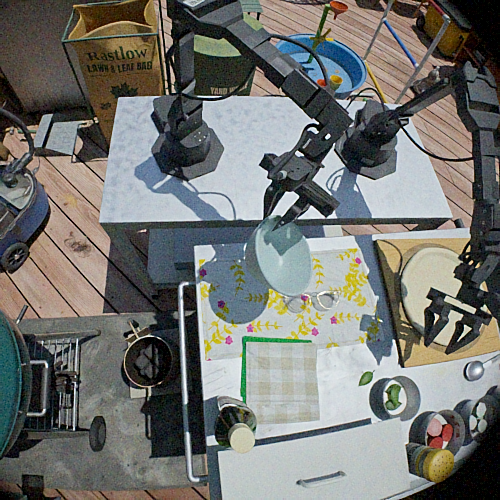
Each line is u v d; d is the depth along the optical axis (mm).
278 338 642
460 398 611
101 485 1185
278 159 398
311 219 787
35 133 1911
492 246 479
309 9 2877
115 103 1583
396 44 2714
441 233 795
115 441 1270
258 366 622
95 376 1384
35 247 1646
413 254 748
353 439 511
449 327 665
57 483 1169
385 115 724
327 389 619
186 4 426
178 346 1421
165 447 1272
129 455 1249
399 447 504
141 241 1692
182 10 434
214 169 824
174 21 484
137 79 1477
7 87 1905
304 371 621
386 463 492
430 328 535
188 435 632
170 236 1472
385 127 722
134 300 1551
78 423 1290
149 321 1507
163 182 809
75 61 1717
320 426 588
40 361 769
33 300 1521
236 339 655
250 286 706
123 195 786
